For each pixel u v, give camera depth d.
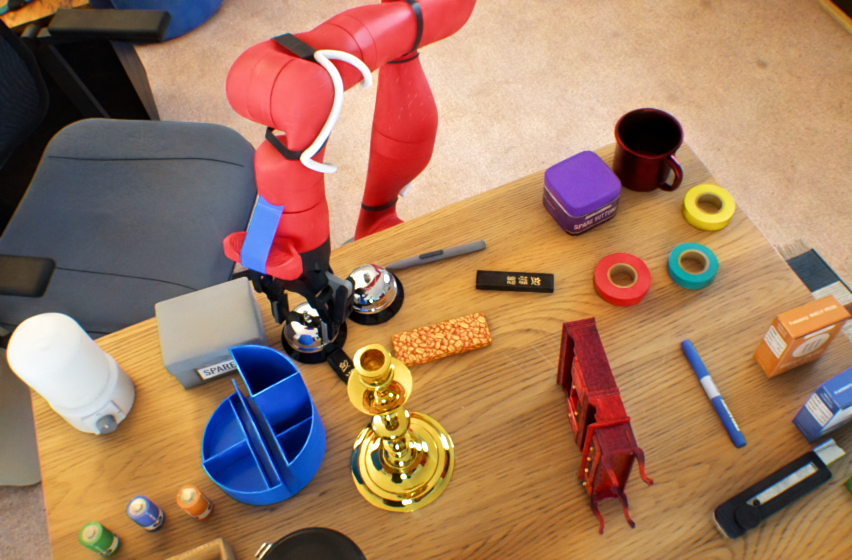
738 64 2.241
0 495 1.714
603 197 1.004
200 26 2.535
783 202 1.966
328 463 0.904
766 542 0.818
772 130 2.097
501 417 0.917
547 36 2.372
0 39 1.424
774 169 2.025
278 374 0.908
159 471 0.916
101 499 0.903
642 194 1.078
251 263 0.810
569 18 2.408
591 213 1.019
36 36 1.525
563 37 2.364
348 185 2.115
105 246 1.476
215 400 0.960
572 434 0.899
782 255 1.877
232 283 0.969
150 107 2.094
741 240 1.024
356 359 0.693
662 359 0.941
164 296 1.390
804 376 0.914
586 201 1.003
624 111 2.179
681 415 0.901
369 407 0.723
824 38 2.269
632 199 1.075
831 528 0.820
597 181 1.019
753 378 0.918
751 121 2.120
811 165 2.022
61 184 1.565
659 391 0.919
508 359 0.958
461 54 2.360
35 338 0.825
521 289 1.005
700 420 0.895
